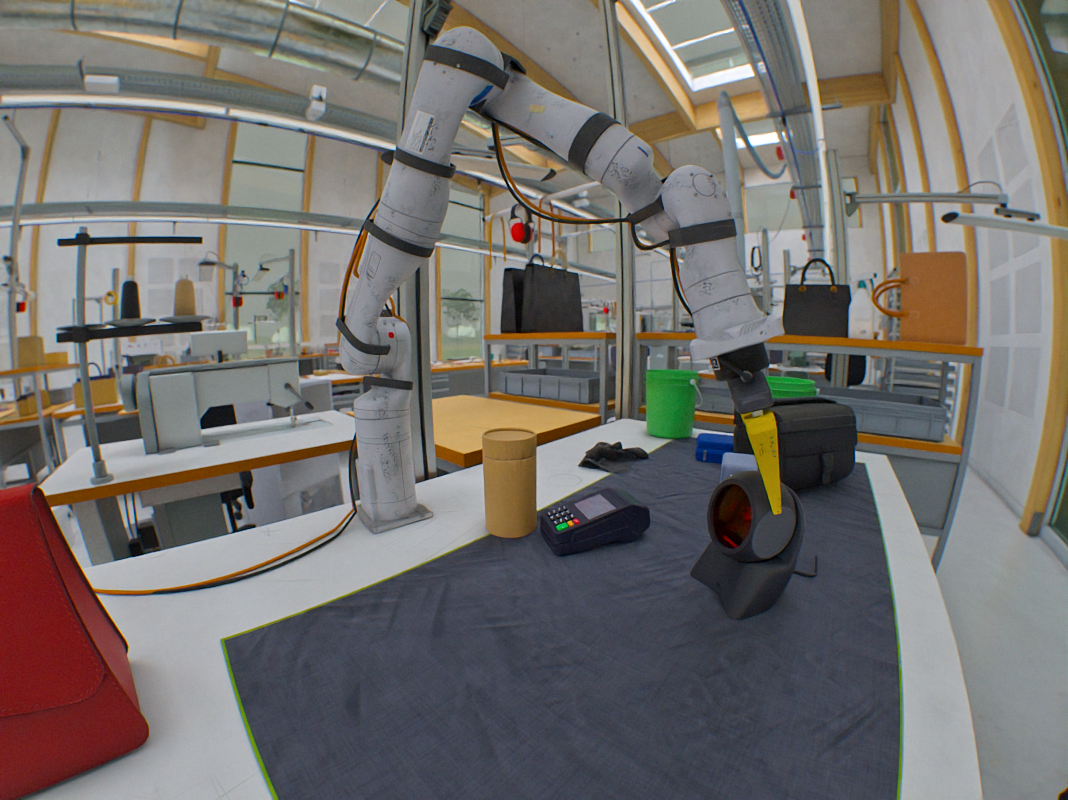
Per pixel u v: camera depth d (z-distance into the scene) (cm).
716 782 17.2
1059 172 74.3
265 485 183.5
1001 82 99.8
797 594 36.3
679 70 537.6
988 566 104.1
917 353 87.8
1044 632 54.7
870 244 757.8
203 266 218.4
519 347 1152.1
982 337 215.5
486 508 57.3
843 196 138.4
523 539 55.3
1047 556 88.0
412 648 32.5
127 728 13.9
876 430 101.4
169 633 27.5
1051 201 84.6
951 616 87.7
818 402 70.5
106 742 12.1
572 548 50.5
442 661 31.1
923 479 89.1
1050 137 71.7
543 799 17.7
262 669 26.6
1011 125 107.9
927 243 367.8
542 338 183.4
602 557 49.6
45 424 191.7
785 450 60.5
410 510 61.2
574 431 136.2
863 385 825.4
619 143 34.8
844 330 115.2
